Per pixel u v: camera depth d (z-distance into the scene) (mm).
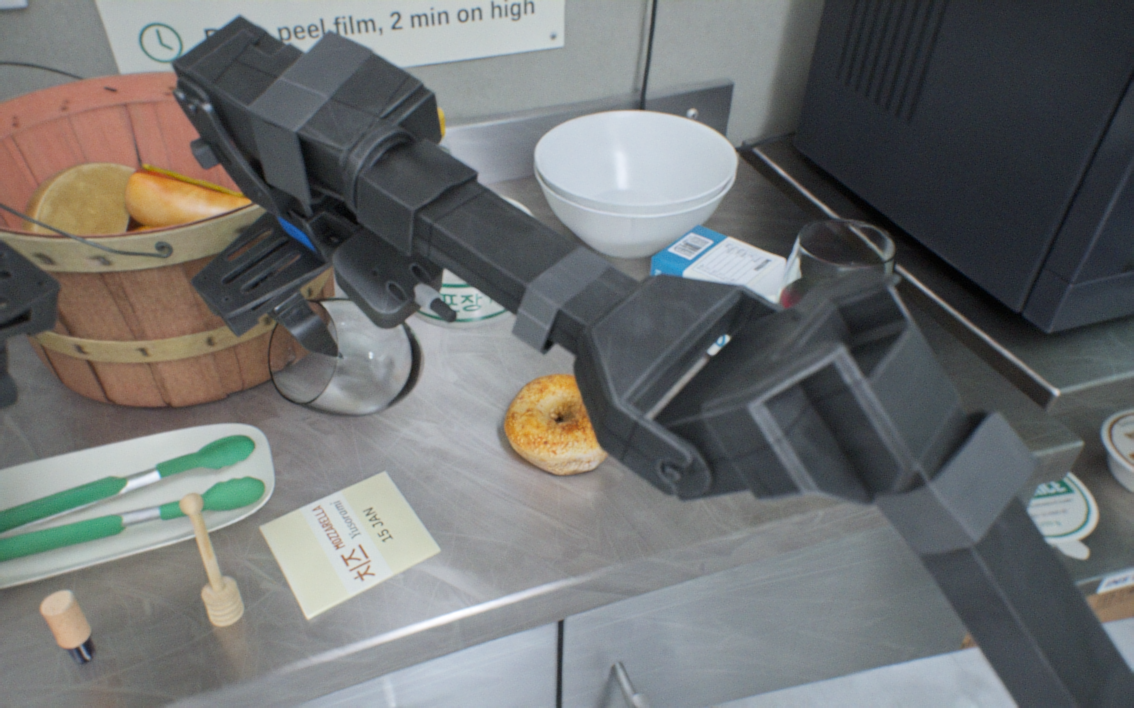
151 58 876
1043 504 1062
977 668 623
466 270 400
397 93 431
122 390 725
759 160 1104
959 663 625
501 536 644
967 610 326
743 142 1132
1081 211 746
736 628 748
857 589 773
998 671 332
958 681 615
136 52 869
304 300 551
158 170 793
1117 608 1312
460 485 682
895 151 926
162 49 874
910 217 924
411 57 952
